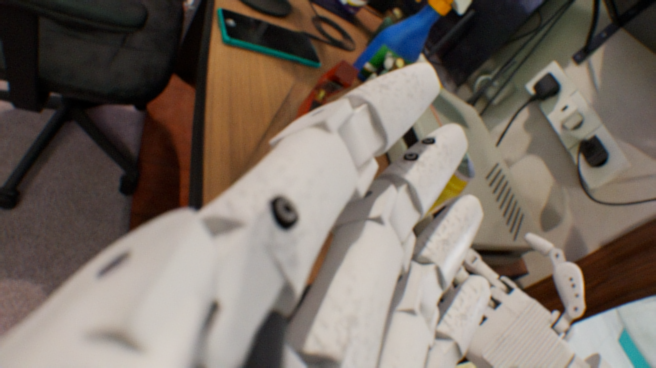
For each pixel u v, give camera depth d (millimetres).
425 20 476
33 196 720
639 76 438
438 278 76
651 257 380
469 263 303
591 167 461
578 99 494
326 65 508
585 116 481
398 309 64
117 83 561
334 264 53
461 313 80
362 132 63
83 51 531
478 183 423
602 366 188
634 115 440
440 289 77
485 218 379
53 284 649
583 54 523
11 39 361
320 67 493
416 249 80
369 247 55
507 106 661
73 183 815
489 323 257
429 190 76
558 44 573
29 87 428
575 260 488
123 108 1053
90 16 349
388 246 58
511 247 388
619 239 426
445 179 82
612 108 473
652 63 425
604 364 190
